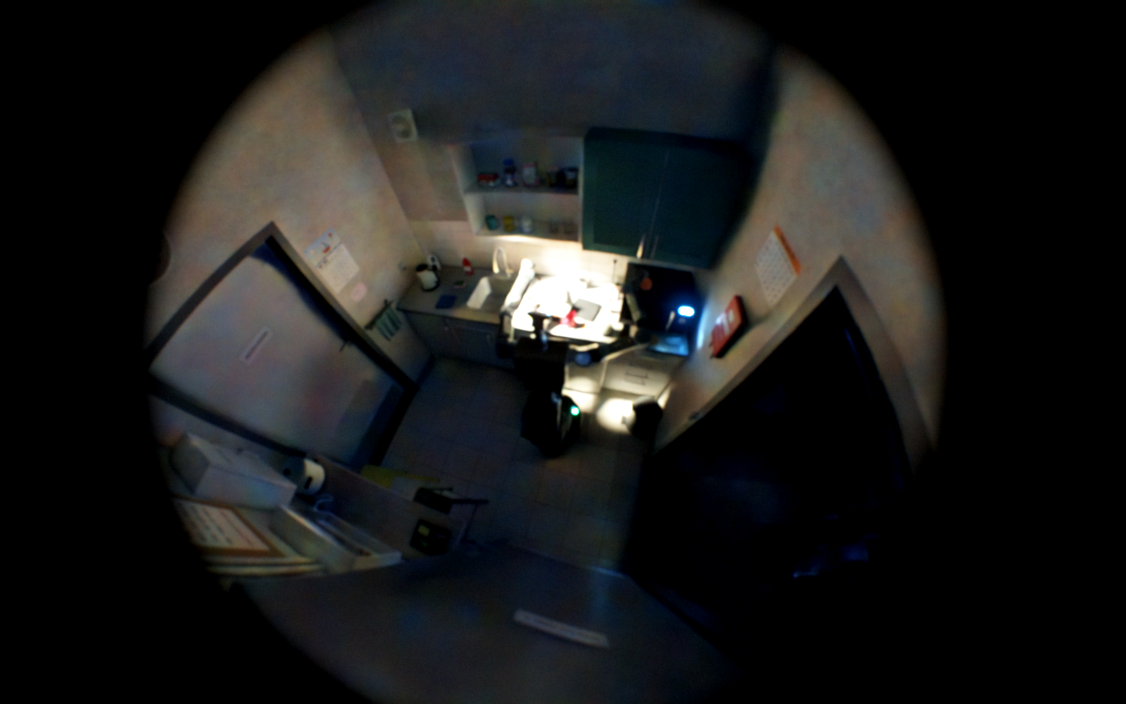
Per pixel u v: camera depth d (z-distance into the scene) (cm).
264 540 63.2
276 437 145.2
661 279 177.7
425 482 205.8
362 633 29.5
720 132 110.1
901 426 31.6
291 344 150.9
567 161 146.2
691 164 105.6
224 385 110.4
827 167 54.8
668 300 166.5
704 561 171.4
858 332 195.6
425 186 183.2
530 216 185.1
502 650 40.0
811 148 60.8
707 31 75.2
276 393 143.8
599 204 137.0
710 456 217.9
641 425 213.1
